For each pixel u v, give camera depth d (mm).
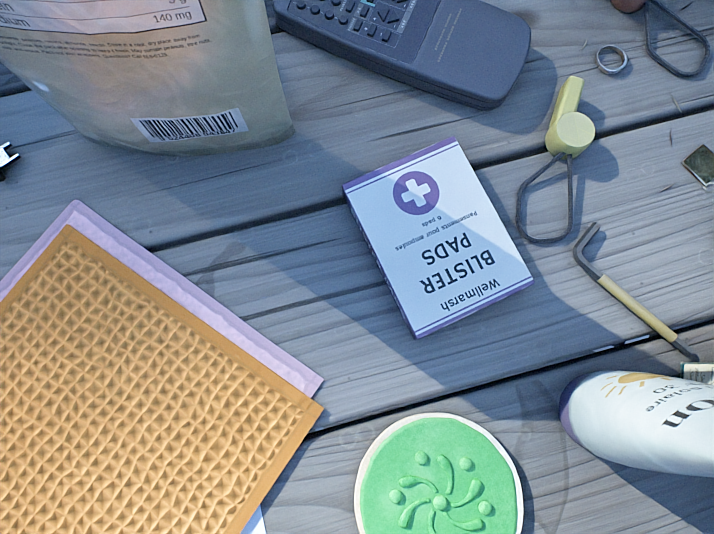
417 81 308
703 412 165
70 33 197
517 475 262
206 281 291
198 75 224
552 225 299
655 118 319
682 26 325
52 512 259
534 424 274
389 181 286
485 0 334
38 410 271
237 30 208
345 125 313
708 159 306
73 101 245
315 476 268
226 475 263
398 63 301
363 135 312
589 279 292
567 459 270
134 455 266
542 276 292
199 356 277
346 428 276
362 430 273
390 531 254
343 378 279
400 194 284
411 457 262
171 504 260
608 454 228
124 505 260
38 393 273
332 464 269
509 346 283
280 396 273
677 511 264
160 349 278
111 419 270
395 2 310
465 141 311
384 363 281
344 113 315
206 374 275
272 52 233
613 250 296
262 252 295
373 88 319
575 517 263
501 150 310
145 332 280
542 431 273
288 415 271
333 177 306
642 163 308
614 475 268
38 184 304
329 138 312
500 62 300
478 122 314
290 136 310
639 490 266
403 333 285
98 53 209
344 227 299
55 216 300
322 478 267
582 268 293
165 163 308
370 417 297
